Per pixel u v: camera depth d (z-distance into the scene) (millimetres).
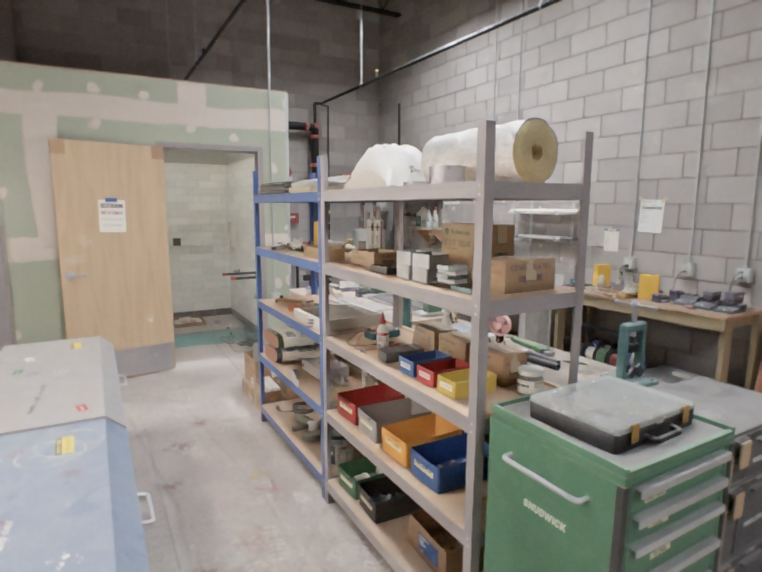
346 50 7875
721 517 1439
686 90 4031
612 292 4304
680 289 4197
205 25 6854
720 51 3790
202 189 7110
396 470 2085
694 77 3970
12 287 4335
